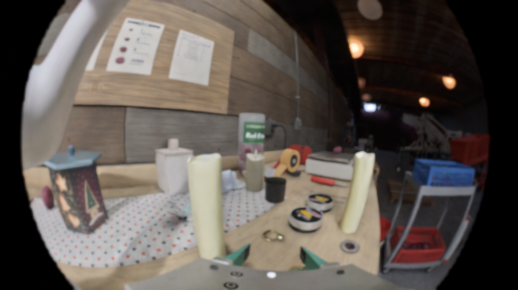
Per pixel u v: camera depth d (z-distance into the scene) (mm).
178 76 580
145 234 221
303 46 1657
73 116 229
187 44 581
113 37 292
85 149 288
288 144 1413
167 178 431
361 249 197
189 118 667
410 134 9756
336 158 703
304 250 144
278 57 1213
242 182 676
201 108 695
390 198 1777
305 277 60
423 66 3394
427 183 420
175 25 506
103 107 347
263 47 1046
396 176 2896
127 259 127
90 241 99
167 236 241
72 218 85
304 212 348
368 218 308
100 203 188
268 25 1078
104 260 86
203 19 612
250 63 953
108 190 341
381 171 3626
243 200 487
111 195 320
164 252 190
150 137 527
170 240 231
